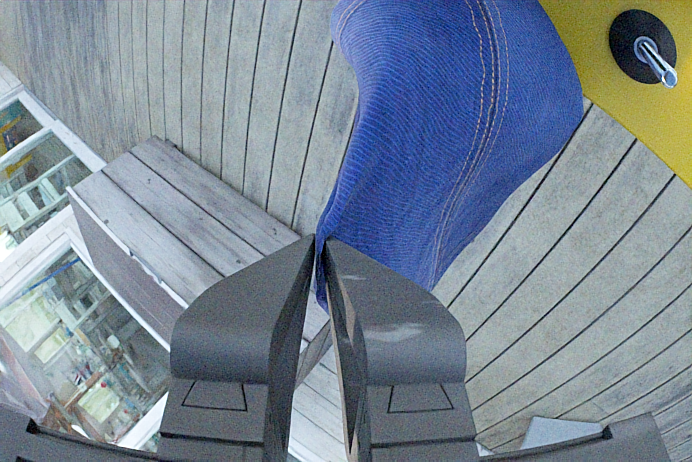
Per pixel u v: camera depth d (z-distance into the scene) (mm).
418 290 93
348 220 147
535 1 153
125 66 1748
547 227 1072
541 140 192
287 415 103
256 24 1191
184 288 1425
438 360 73
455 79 140
